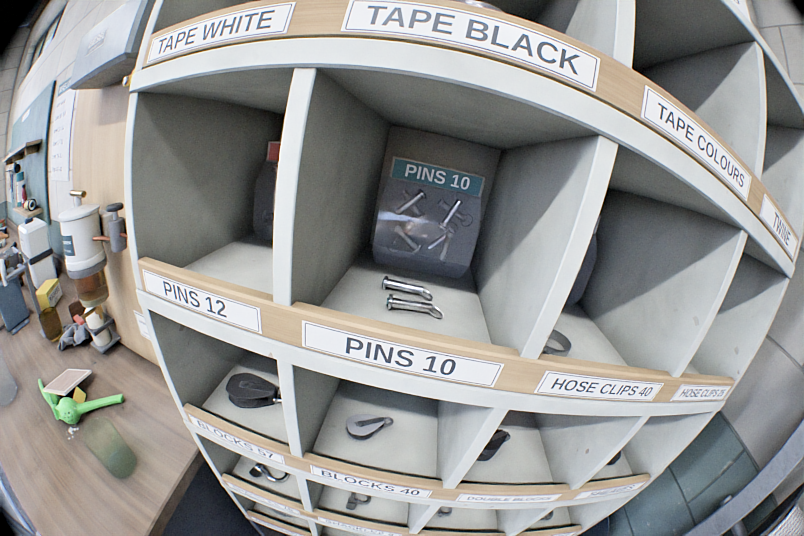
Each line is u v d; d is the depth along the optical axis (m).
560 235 0.172
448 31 0.114
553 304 0.176
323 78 0.142
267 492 0.375
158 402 0.414
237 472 0.413
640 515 0.474
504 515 0.416
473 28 0.112
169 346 0.254
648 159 0.130
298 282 0.200
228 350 0.394
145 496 0.235
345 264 0.335
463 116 0.213
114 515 0.164
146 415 0.373
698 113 0.172
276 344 0.205
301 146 0.149
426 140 0.395
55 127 0.344
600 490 0.288
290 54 0.122
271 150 0.356
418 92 0.163
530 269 0.213
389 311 0.286
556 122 0.144
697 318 0.182
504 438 0.371
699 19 0.090
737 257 0.143
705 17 0.080
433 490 0.283
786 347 0.221
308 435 0.298
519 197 0.272
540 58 0.115
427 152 0.403
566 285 0.170
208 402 0.335
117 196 0.325
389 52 0.121
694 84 0.165
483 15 0.107
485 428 0.230
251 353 0.458
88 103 0.237
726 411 0.357
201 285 0.191
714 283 0.166
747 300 0.207
